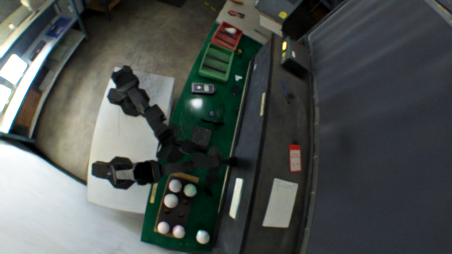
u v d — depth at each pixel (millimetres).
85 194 714
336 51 729
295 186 630
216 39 1113
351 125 540
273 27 1520
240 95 1051
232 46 1159
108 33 1408
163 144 477
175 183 618
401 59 361
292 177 639
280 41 917
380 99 443
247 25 1339
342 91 634
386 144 377
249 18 1395
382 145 391
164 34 1763
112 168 608
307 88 881
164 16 1843
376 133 428
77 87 1105
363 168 431
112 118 786
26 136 572
